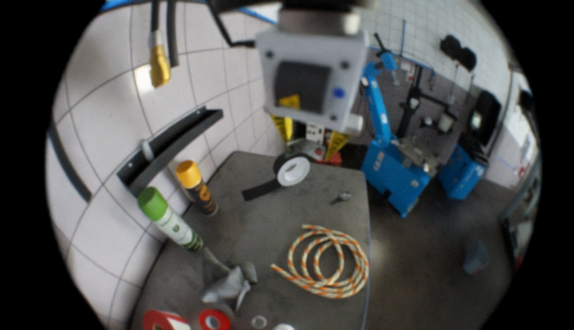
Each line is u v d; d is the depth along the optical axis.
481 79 0.793
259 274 0.326
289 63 0.088
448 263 0.804
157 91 0.271
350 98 0.100
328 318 0.234
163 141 0.336
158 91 0.275
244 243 0.392
